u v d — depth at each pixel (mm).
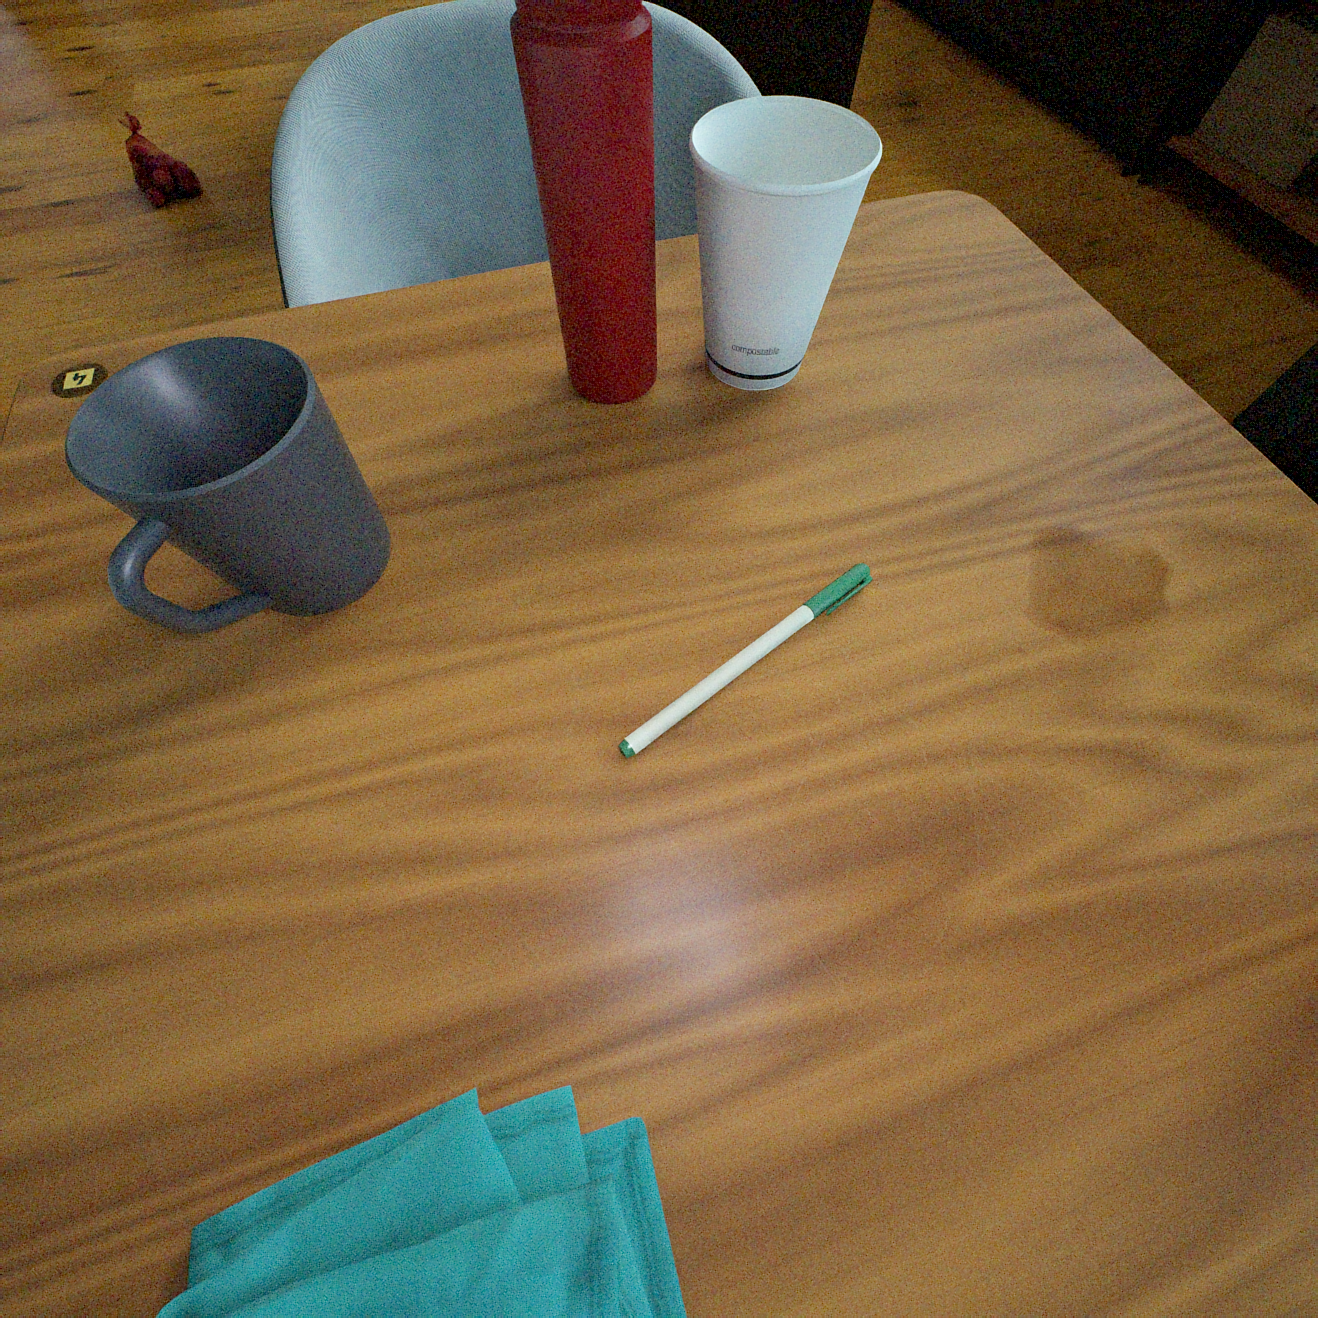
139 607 201
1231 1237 176
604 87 217
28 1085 194
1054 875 223
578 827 232
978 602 280
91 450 210
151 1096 192
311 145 492
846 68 1538
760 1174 183
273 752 246
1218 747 246
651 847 228
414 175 561
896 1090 192
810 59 1496
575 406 343
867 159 273
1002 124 2091
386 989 206
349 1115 190
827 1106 190
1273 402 1226
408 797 237
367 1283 156
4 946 213
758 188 247
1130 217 1806
